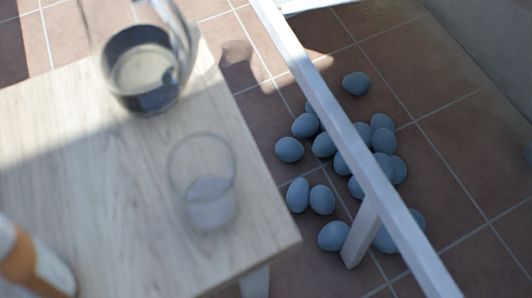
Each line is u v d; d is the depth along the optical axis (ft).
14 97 1.984
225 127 1.879
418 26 4.154
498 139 3.470
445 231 3.071
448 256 2.976
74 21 4.261
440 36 4.081
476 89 3.741
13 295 1.515
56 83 2.024
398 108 3.645
